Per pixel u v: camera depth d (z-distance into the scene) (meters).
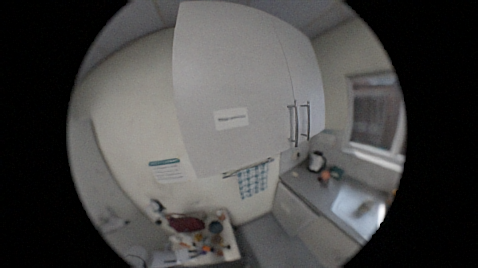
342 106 0.419
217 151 0.220
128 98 0.273
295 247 0.334
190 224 0.376
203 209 0.609
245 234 0.695
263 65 0.209
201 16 0.109
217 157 0.223
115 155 0.270
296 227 0.436
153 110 0.366
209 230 0.384
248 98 0.216
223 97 0.198
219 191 0.612
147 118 0.360
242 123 0.224
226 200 0.657
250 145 0.246
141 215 0.346
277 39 0.199
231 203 0.685
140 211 0.381
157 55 0.282
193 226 0.373
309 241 0.264
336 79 0.389
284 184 0.715
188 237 0.301
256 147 0.253
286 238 0.495
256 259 0.325
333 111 0.526
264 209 0.915
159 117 0.389
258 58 0.199
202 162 0.213
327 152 0.647
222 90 0.193
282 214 0.689
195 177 0.528
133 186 0.354
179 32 0.112
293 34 0.213
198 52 0.151
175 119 0.426
